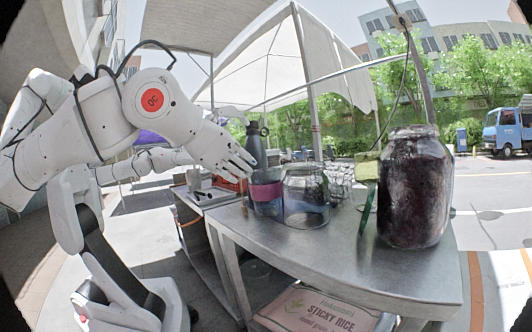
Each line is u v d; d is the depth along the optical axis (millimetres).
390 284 136
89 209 355
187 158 619
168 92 163
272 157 863
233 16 1241
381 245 224
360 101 1878
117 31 3035
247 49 2002
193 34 1385
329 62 1289
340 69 1421
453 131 4758
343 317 430
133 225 2087
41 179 74
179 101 180
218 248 604
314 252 254
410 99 7048
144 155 579
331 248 256
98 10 1126
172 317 417
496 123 1890
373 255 206
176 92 170
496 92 2482
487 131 2598
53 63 895
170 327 360
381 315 420
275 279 935
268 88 3971
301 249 269
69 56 981
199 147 260
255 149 527
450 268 103
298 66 2986
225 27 1381
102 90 122
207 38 1511
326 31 1379
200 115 223
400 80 6814
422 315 80
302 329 411
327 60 1276
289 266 242
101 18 1449
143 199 3974
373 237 256
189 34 1361
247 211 480
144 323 281
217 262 596
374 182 257
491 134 2297
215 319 681
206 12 1104
